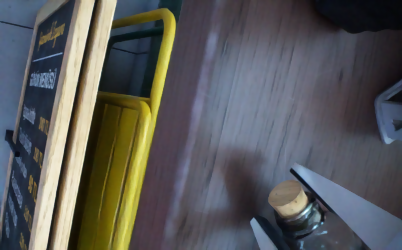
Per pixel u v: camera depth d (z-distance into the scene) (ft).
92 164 2.548
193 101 0.567
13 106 3.578
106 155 2.377
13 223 2.981
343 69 0.644
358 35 0.643
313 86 0.627
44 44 2.854
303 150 0.645
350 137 0.680
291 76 0.607
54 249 2.103
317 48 0.615
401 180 0.760
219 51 0.554
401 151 0.742
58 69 2.205
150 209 0.639
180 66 0.613
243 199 0.619
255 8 0.560
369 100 0.681
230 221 0.619
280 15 0.578
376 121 0.698
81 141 2.037
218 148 0.584
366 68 0.664
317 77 0.626
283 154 0.631
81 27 1.919
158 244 0.599
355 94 0.665
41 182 2.060
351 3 0.519
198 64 0.565
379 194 0.741
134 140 2.133
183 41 0.615
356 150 0.692
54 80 2.262
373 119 0.694
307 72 0.617
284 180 0.642
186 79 0.591
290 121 0.623
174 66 0.631
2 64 3.467
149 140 2.201
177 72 0.619
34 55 3.272
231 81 0.570
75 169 2.055
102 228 2.305
